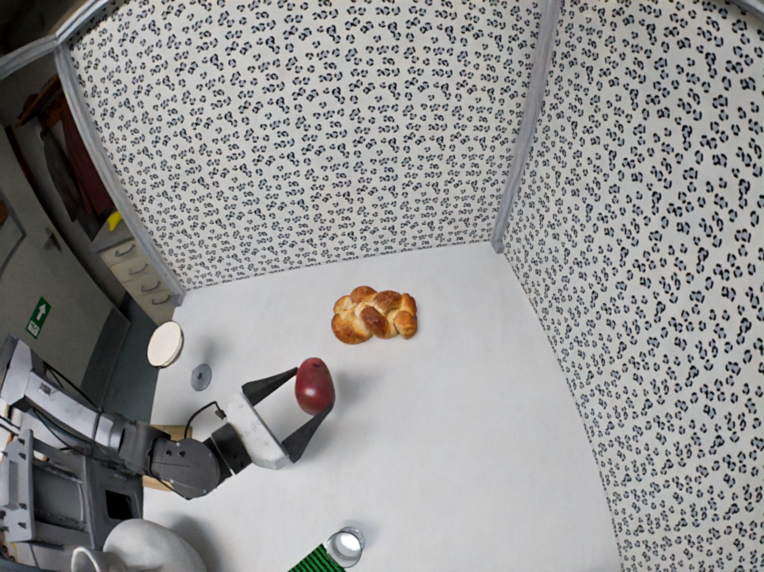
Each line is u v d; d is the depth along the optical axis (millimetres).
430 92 478
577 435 472
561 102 417
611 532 322
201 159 475
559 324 572
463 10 348
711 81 94
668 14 104
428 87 469
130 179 436
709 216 168
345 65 414
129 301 1819
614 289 389
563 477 424
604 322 422
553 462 447
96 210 1071
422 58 422
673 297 254
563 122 432
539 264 629
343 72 424
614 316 394
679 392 236
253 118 449
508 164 633
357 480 459
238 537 374
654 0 111
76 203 1001
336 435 512
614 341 396
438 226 761
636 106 246
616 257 375
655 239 279
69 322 1012
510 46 402
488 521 397
